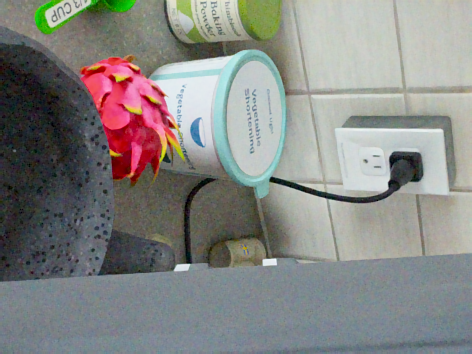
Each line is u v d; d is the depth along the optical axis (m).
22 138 0.503
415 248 0.844
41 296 0.095
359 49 0.762
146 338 0.081
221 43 0.839
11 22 0.577
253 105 0.702
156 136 0.602
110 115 0.571
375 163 0.768
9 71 0.455
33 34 0.597
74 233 0.507
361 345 0.079
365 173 0.780
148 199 0.737
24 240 0.509
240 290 0.092
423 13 0.711
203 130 0.670
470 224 0.794
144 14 0.719
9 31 0.431
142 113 0.583
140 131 0.582
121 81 0.588
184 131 0.683
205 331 0.081
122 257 0.598
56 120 0.494
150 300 0.091
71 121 0.491
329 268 0.099
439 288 0.088
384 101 0.776
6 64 0.440
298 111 0.835
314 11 0.767
